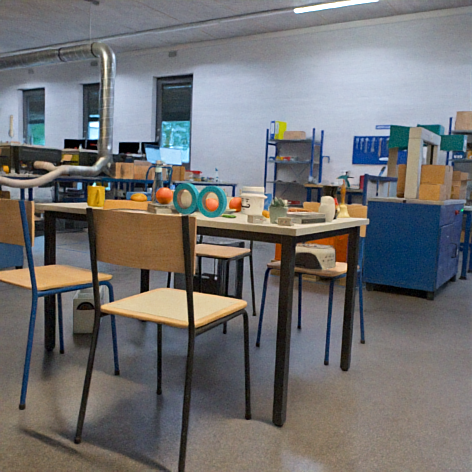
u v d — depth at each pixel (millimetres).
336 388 2257
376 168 8294
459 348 2899
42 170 7324
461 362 2665
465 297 4277
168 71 10424
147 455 1651
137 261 1567
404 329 3238
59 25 9245
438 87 7703
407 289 4509
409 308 3805
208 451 1691
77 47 8067
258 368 2458
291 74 8973
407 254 4147
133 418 1898
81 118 12035
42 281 2069
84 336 2830
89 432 1782
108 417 1898
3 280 2072
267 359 2587
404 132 5405
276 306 3695
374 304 3886
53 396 2056
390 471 1618
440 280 4179
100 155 7911
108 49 7804
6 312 3242
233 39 9536
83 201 7887
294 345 2828
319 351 2745
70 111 12073
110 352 2593
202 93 10015
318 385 2282
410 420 1977
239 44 9489
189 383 1531
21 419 1854
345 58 8435
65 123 12196
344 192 2406
